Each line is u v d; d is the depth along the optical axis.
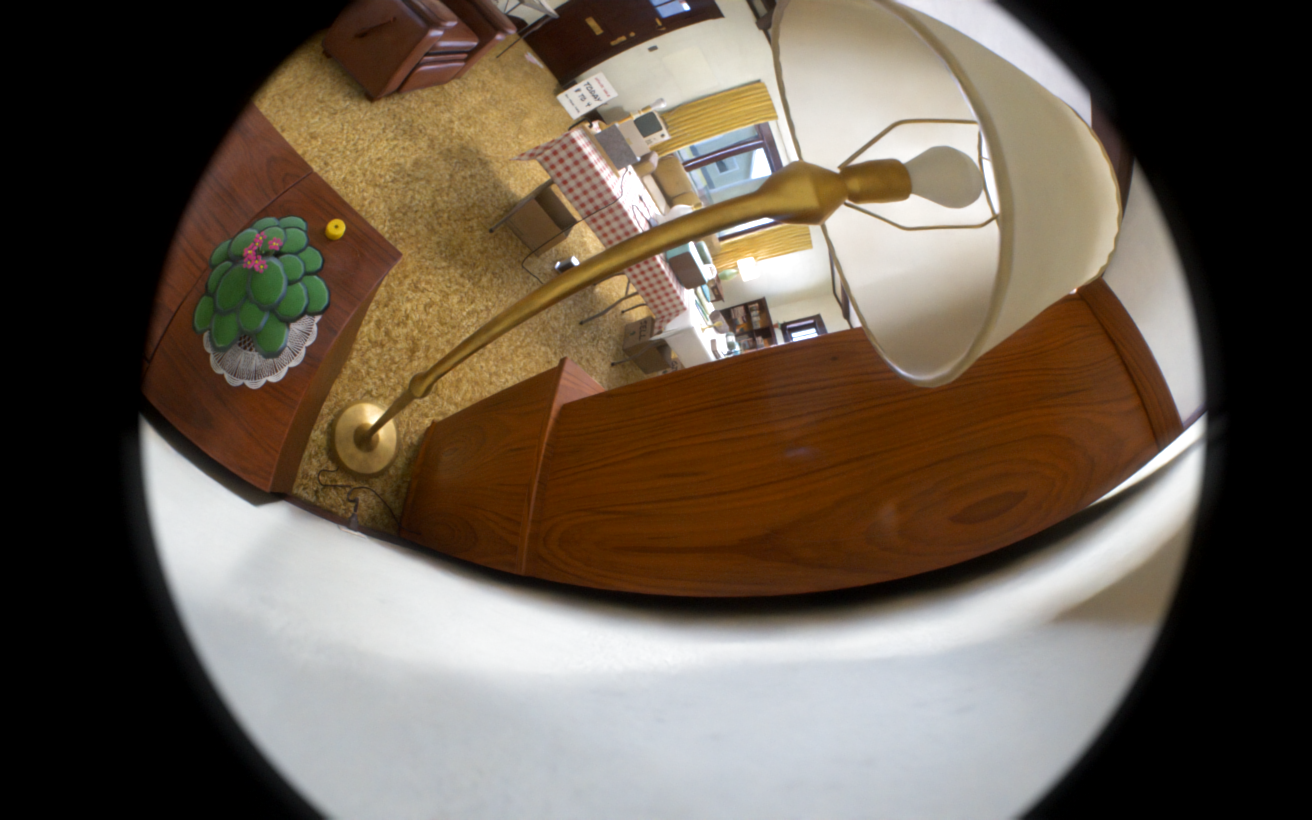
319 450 0.503
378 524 0.655
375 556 0.258
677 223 0.207
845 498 0.283
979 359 0.256
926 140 0.157
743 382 0.409
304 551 0.105
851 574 0.244
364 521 0.605
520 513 0.458
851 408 0.323
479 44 0.497
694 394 0.436
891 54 0.069
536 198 1.455
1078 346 0.156
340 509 0.537
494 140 1.228
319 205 0.158
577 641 0.157
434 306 0.982
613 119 2.521
